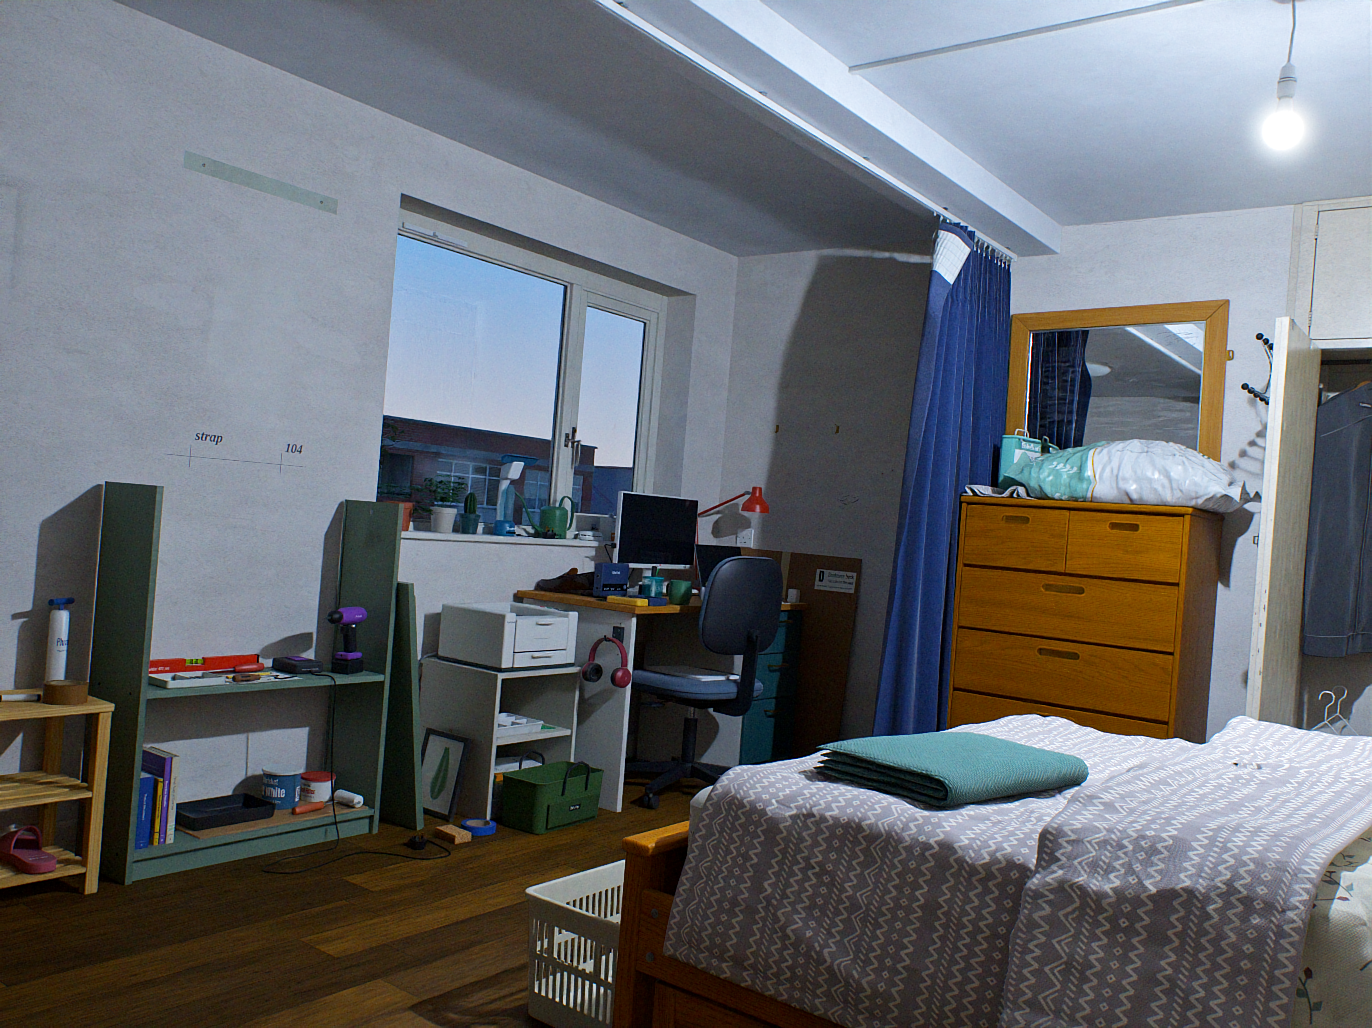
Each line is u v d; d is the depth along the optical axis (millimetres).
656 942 2093
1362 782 2007
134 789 2953
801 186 4257
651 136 3832
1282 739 2552
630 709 5021
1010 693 4024
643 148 3963
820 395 5145
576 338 4843
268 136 3472
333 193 3665
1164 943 1505
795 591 4934
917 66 3095
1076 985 1525
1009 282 4559
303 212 3583
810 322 5197
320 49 3307
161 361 3250
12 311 2931
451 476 4115
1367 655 4328
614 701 4092
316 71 3482
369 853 3371
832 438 5096
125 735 2985
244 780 3539
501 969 2602
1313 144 3433
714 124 3669
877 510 4942
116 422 3159
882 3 2746
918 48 2981
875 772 2074
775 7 2812
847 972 1804
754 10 2767
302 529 3649
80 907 2773
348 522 3725
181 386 3301
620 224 4775
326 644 3747
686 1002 2074
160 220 3223
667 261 5037
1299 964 1418
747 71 2945
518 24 3029
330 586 3746
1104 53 2924
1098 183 3952
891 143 3398
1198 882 1523
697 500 5049
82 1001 2280
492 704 3800
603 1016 2246
